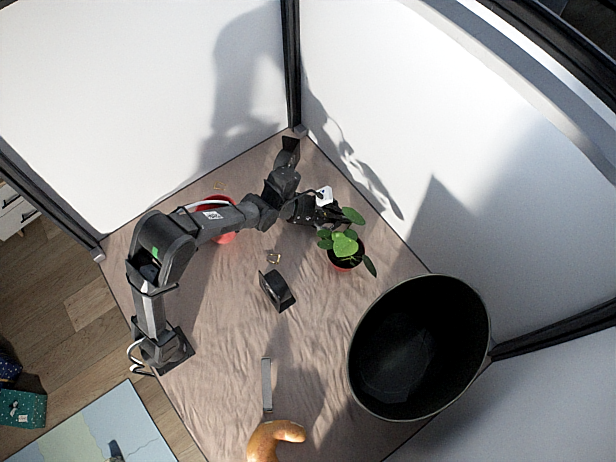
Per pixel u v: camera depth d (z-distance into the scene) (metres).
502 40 0.285
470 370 0.579
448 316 0.703
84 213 0.859
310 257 0.953
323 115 0.960
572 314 0.560
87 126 0.688
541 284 0.599
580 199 0.443
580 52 0.313
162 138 0.850
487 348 0.568
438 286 0.657
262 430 0.742
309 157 1.081
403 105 0.669
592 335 0.492
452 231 0.759
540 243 0.554
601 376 0.370
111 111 0.701
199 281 0.924
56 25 0.497
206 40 0.716
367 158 0.895
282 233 0.980
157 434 1.507
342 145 0.967
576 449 0.292
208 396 0.808
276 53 0.864
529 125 0.458
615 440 0.258
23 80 0.526
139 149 0.828
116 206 0.919
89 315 1.742
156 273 0.592
